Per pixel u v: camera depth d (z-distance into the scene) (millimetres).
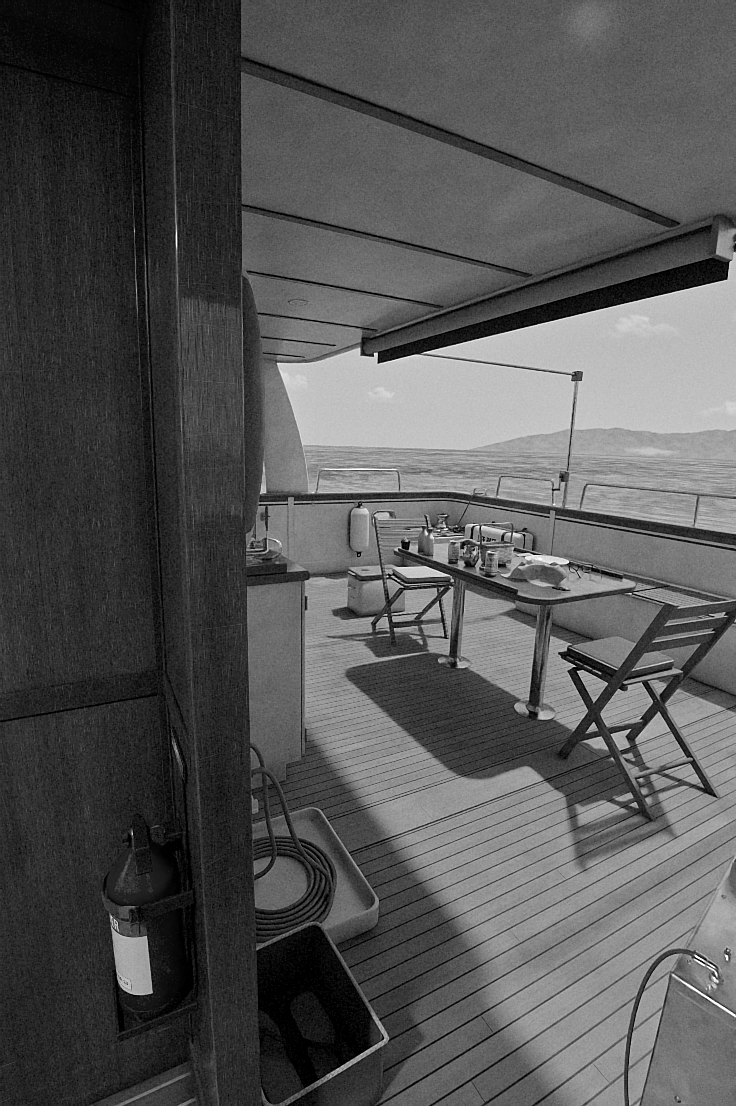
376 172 1389
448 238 1822
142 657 932
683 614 1919
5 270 735
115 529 872
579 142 1212
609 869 1741
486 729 2625
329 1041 1182
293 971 1324
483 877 1700
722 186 1373
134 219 794
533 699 2788
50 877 928
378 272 2209
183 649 694
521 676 3258
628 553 4236
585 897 1626
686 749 2244
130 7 735
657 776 2262
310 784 2156
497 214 1618
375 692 2992
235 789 695
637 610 3585
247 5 845
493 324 2611
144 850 794
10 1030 944
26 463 794
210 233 553
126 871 814
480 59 957
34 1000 955
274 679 2040
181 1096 1077
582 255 1928
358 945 1449
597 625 3887
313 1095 971
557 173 1357
